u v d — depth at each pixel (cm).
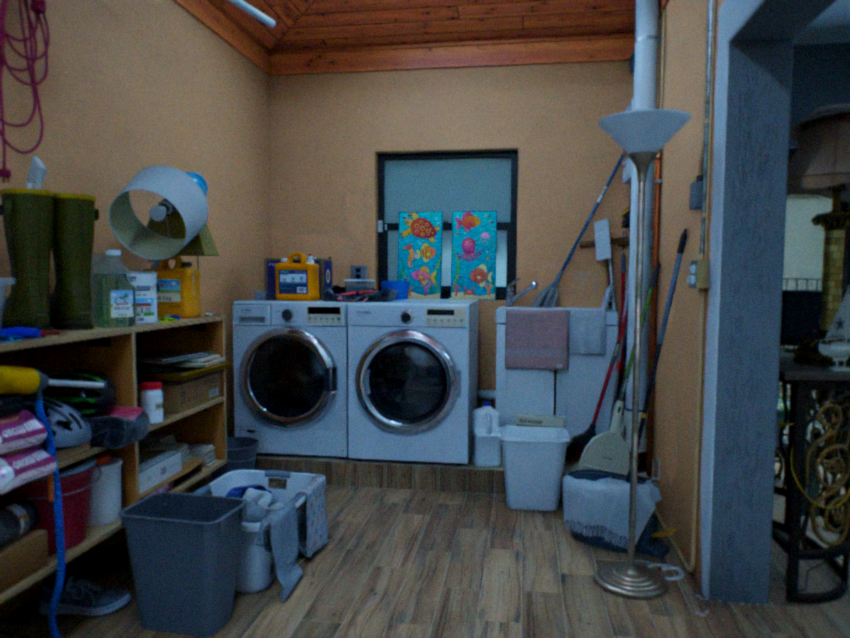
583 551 284.9
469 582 255.5
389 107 441.1
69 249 214.5
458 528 310.1
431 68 434.4
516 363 385.8
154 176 255.8
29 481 191.5
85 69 265.0
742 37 224.0
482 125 432.7
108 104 279.9
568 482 296.7
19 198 200.3
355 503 343.5
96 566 261.5
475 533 304.2
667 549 282.7
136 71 299.5
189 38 345.8
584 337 378.0
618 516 280.3
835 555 241.0
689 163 278.7
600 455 333.8
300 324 371.9
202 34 359.5
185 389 268.3
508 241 444.0
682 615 231.4
